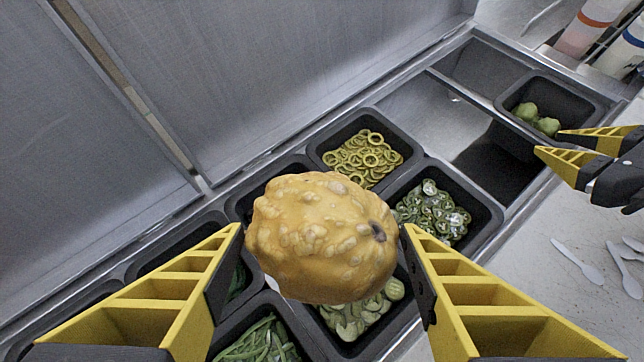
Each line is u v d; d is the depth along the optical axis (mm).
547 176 472
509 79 665
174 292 98
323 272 102
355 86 555
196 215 459
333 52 502
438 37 617
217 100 416
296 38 439
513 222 420
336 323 404
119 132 357
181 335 76
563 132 344
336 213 107
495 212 442
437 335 86
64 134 321
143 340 92
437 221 460
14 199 326
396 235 123
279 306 389
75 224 389
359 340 418
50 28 264
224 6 349
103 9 280
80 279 407
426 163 493
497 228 429
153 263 442
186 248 468
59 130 315
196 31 345
